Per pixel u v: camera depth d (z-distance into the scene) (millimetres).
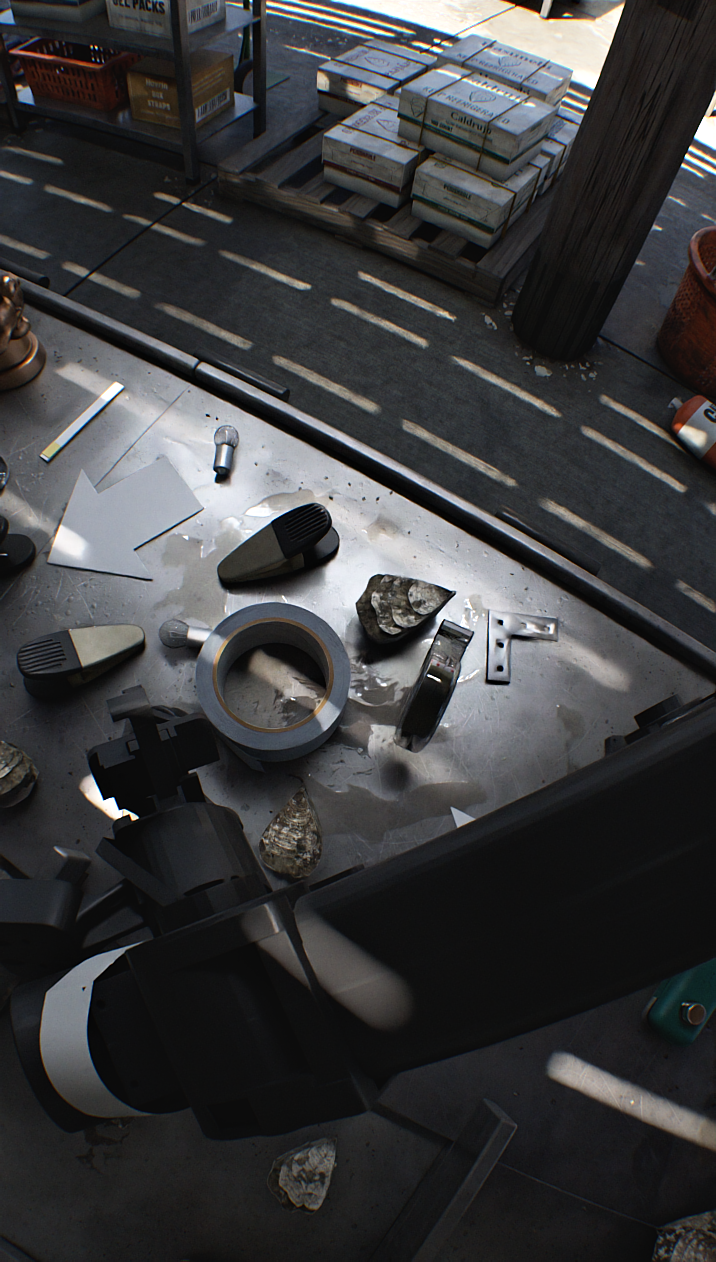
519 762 530
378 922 156
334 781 510
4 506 558
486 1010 144
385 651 549
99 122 1901
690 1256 364
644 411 1842
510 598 576
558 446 1757
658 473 1769
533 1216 411
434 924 151
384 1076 155
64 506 563
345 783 511
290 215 1951
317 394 1732
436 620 562
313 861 474
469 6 2851
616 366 1892
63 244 1865
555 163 1871
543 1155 429
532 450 1742
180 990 168
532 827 146
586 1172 426
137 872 280
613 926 136
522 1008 141
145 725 283
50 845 471
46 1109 198
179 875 274
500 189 1704
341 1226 412
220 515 575
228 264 1878
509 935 144
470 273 1838
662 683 565
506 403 1788
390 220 1841
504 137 1584
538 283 1685
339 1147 433
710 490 1773
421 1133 442
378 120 1784
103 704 511
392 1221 416
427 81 1624
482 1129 404
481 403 1778
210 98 1850
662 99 1085
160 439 595
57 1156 406
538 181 1839
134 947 177
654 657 573
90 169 2015
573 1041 461
